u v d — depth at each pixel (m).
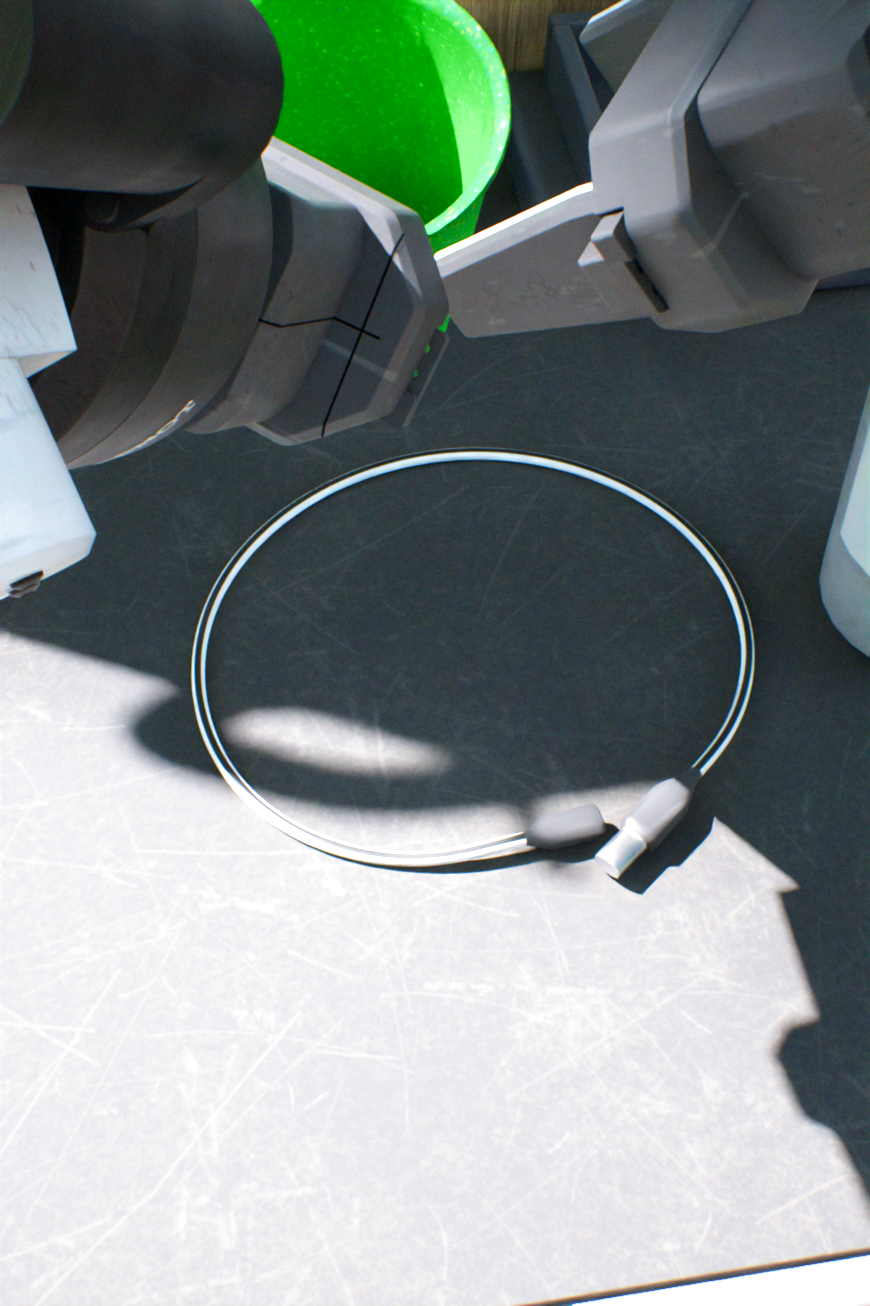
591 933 0.673
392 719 0.721
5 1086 0.635
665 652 0.742
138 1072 0.639
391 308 0.452
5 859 0.682
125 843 0.688
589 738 0.719
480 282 0.490
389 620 0.747
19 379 0.293
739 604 0.751
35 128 0.257
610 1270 0.607
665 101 0.440
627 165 0.444
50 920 0.669
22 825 0.690
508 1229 0.613
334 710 0.722
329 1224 0.612
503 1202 0.618
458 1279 0.604
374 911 0.675
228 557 0.762
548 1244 0.611
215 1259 0.605
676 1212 0.618
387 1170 0.623
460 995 0.658
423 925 0.673
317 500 0.777
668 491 0.788
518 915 0.676
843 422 0.813
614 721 0.724
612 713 0.726
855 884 0.688
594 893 0.682
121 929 0.668
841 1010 0.660
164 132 0.295
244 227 0.383
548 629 0.747
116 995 0.654
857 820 0.703
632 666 0.738
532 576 0.761
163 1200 0.615
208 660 0.733
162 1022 0.649
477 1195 0.619
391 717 0.721
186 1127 0.629
